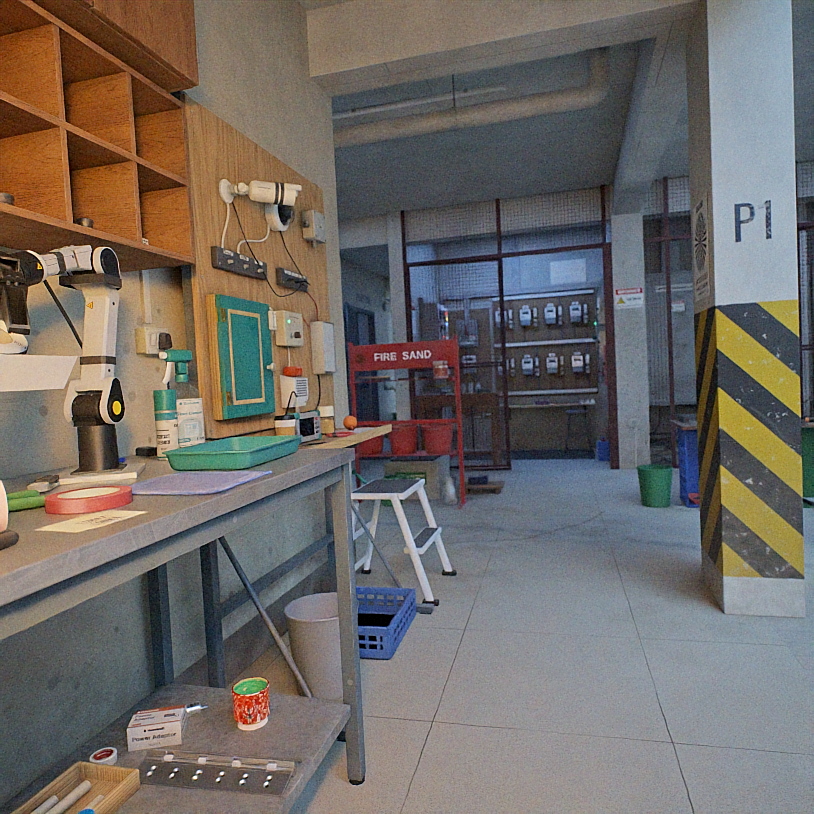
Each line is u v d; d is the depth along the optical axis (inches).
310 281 96.18
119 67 51.88
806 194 212.55
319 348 95.33
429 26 105.29
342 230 259.09
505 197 236.49
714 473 96.54
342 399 121.12
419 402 250.01
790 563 90.73
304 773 48.49
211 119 71.13
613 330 228.00
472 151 185.70
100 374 47.03
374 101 148.86
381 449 184.43
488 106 122.04
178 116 60.09
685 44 106.85
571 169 207.16
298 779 47.67
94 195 54.12
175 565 69.81
